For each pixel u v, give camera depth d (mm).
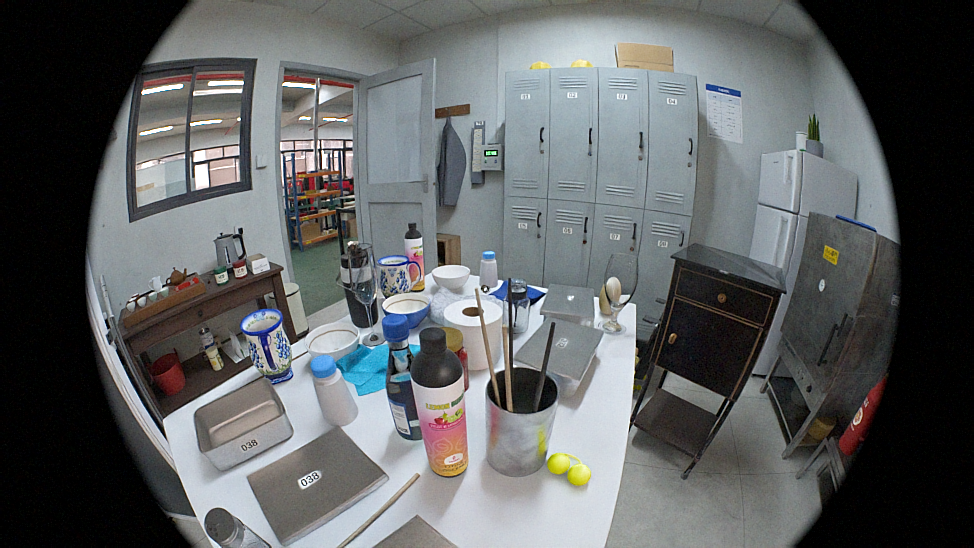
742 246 1664
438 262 2669
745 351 645
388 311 678
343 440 333
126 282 686
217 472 212
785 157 949
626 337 632
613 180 1594
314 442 318
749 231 1607
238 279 1168
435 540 187
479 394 468
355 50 1936
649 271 1652
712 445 949
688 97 1226
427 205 2242
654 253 1608
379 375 497
